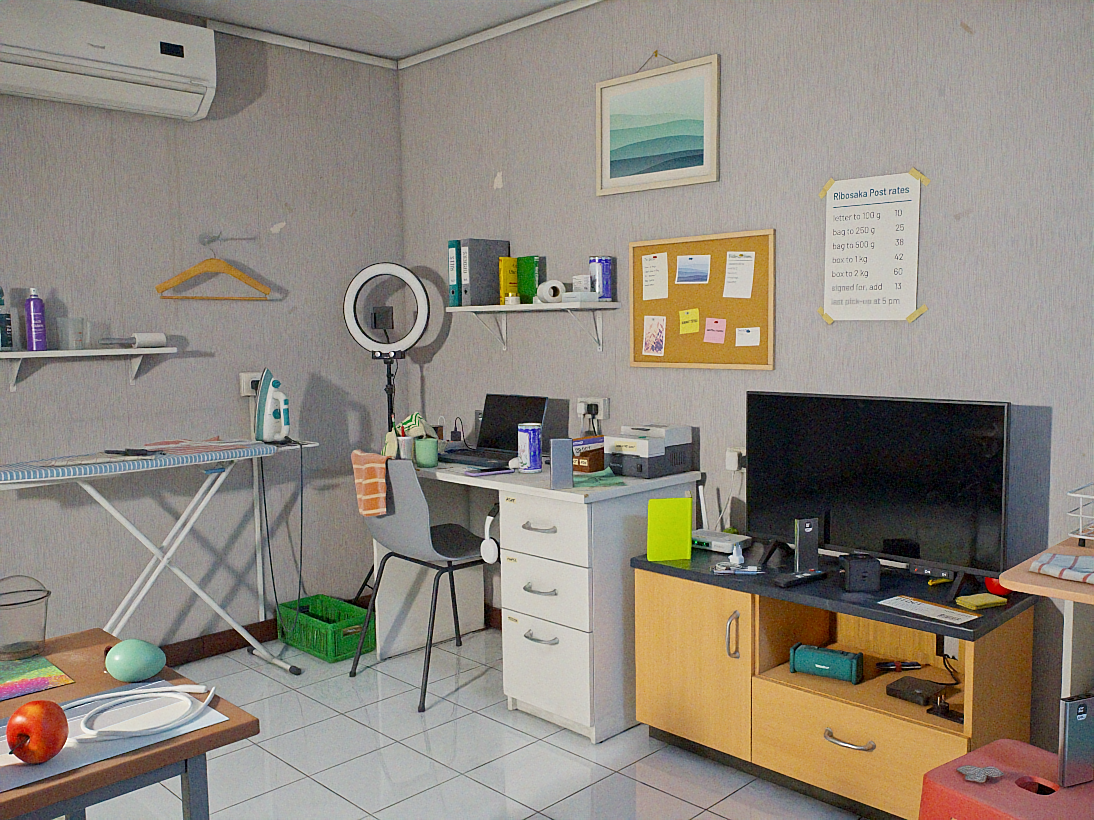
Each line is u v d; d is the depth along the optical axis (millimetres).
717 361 3009
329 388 3914
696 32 2983
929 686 2350
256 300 3665
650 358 3200
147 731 1158
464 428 3940
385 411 4116
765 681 2476
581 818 2378
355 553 4047
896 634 2624
